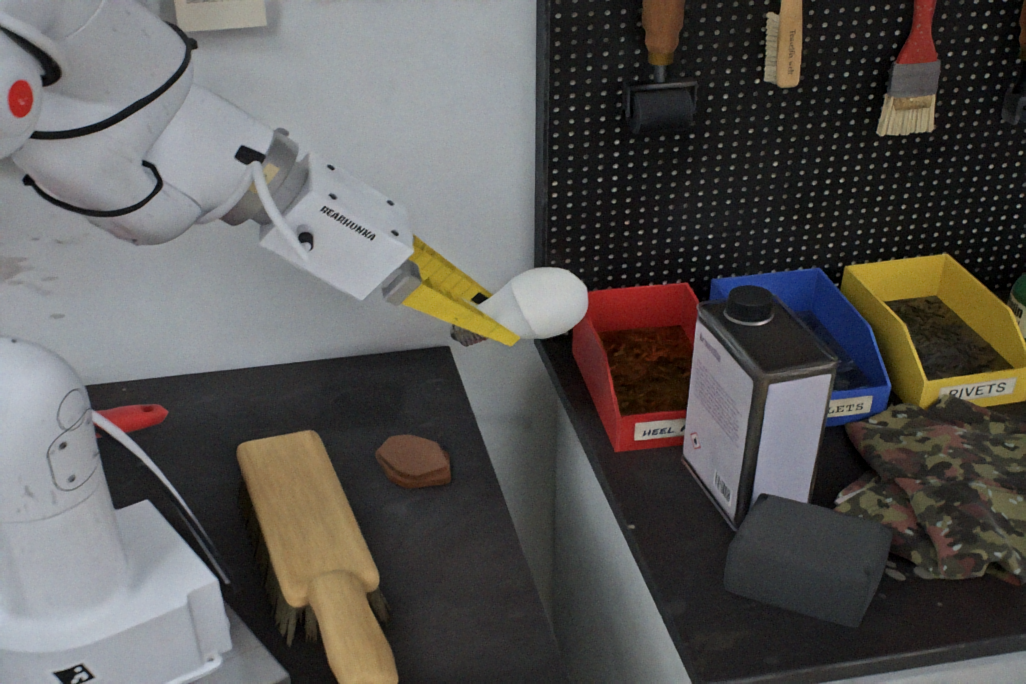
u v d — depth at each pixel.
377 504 1.045
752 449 0.963
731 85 1.114
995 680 0.960
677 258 1.216
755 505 0.961
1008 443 1.090
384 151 1.119
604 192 1.155
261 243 0.905
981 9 1.118
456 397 1.169
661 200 1.172
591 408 1.155
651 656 1.094
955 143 1.199
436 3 1.047
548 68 1.069
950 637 0.924
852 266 1.227
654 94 1.071
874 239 1.249
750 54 1.100
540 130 1.114
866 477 1.068
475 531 1.018
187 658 0.862
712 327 0.978
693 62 1.093
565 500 1.345
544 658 0.906
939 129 1.186
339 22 1.041
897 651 0.913
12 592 0.801
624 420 1.081
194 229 1.128
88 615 0.820
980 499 1.010
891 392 1.176
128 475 1.075
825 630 0.929
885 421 1.123
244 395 1.171
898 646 0.916
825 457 1.097
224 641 0.889
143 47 0.750
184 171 0.858
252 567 0.983
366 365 1.211
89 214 0.812
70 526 0.778
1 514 0.756
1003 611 0.945
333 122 1.093
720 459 1.013
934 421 1.124
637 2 1.050
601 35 1.061
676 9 1.026
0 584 0.801
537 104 1.111
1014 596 0.958
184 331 1.191
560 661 0.904
